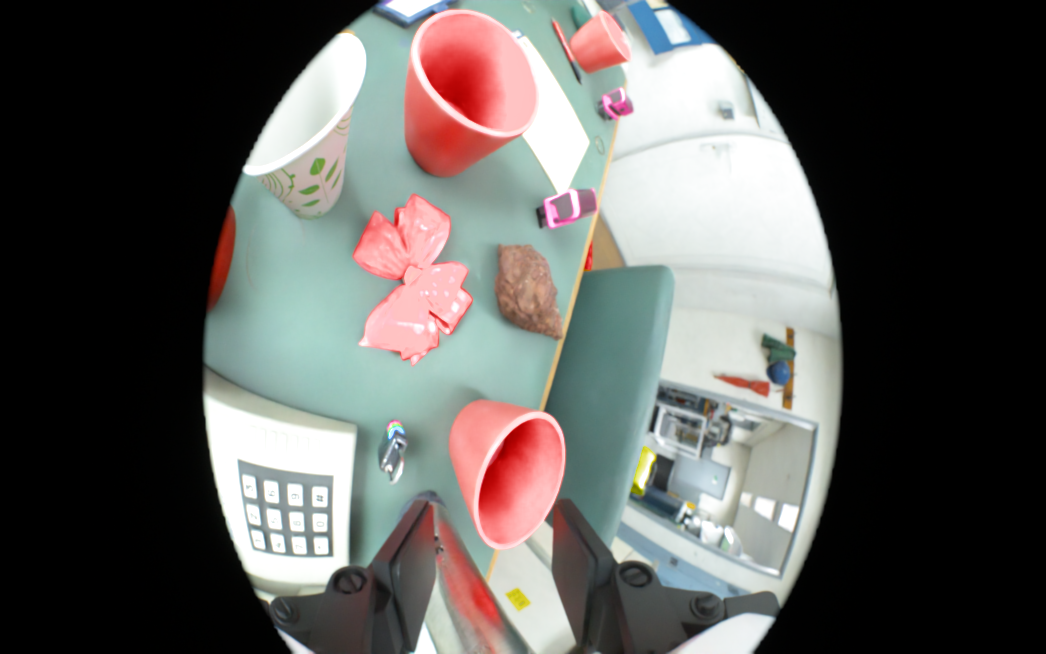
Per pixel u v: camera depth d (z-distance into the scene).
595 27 0.196
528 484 0.229
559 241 0.300
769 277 1.014
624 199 1.384
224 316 0.065
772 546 1.525
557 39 0.236
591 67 0.275
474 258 0.220
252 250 0.080
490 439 0.157
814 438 0.706
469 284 0.220
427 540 0.069
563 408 0.342
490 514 0.198
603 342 0.324
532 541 0.973
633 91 0.701
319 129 0.083
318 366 0.137
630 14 0.357
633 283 0.312
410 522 0.061
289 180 0.055
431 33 0.076
